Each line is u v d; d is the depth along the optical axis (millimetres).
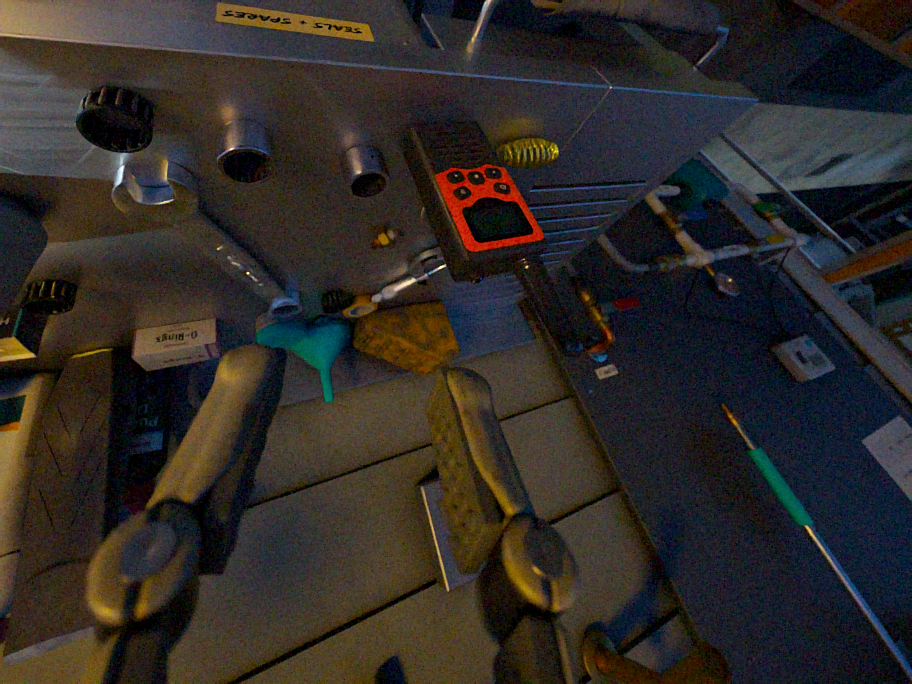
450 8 869
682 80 339
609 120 323
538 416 645
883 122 2758
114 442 354
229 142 205
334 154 262
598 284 843
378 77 220
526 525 60
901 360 976
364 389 598
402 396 609
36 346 321
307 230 329
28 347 307
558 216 459
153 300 351
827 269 1254
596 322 704
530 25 1196
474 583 488
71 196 228
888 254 1137
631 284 872
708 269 771
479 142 257
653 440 651
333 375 581
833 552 616
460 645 452
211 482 55
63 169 211
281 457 519
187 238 291
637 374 725
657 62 357
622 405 676
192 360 426
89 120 185
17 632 288
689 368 768
